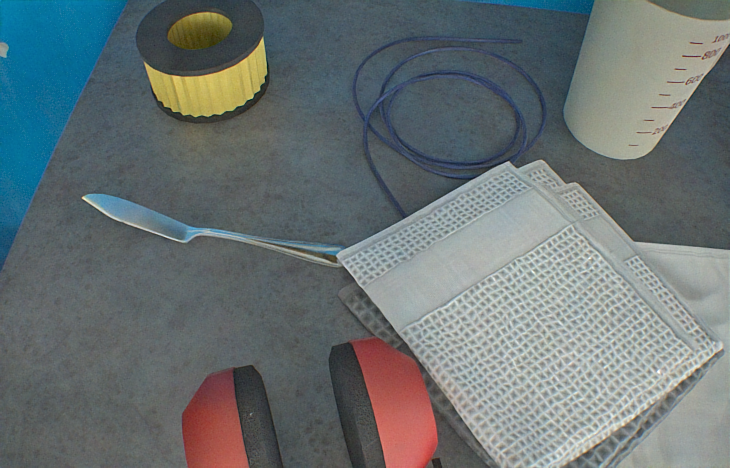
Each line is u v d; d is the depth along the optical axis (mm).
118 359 401
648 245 454
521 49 574
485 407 360
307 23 590
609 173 493
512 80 550
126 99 533
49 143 881
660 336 391
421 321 397
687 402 386
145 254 446
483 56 567
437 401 379
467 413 359
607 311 401
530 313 402
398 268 423
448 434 377
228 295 429
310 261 443
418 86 543
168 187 480
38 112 823
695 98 545
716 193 484
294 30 584
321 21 592
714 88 554
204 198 474
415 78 541
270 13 598
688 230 463
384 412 313
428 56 565
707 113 535
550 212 446
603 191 482
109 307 422
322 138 508
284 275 438
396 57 564
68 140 507
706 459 364
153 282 434
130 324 415
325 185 482
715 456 365
